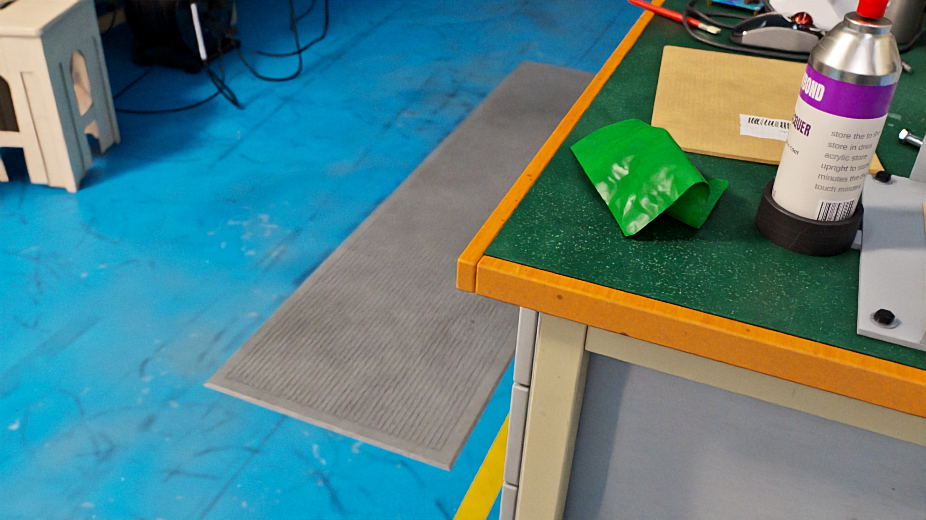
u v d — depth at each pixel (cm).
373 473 147.9
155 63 276.4
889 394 56.8
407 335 178.6
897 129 88.1
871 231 69.8
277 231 209.9
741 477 73.6
